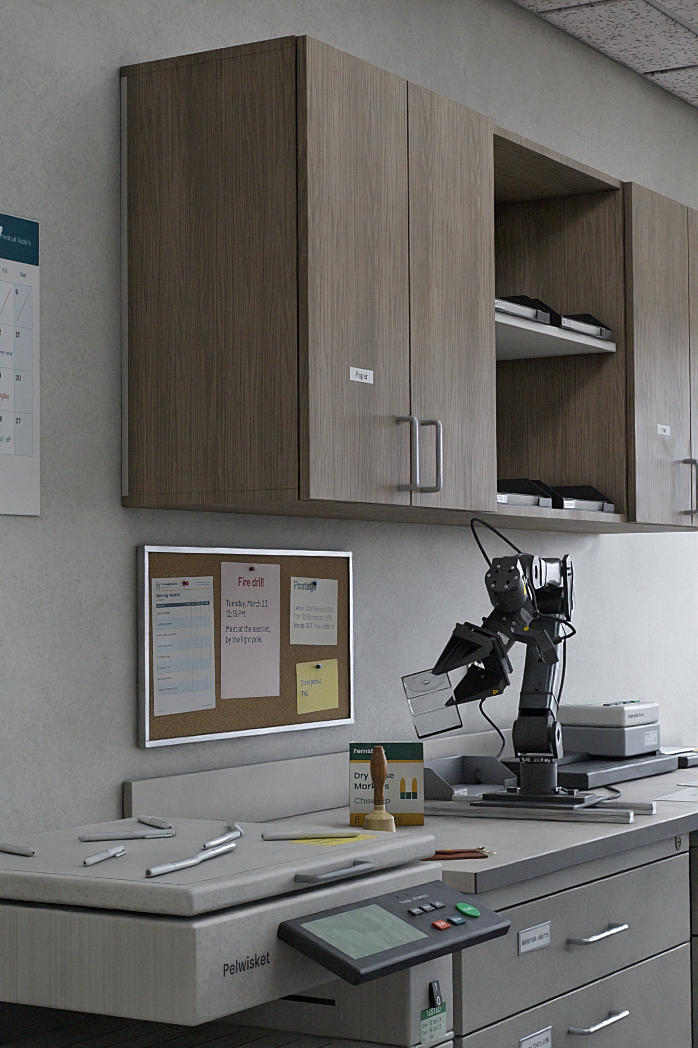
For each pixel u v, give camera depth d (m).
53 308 2.948
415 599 3.883
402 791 3.291
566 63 4.567
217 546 3.301
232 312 2.977
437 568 3.965
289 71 2.935
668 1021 3.423
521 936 2.932
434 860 2.860
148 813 3.085
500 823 3.315
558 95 4.524
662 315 4.107
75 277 2.995
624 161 4.849
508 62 4.303
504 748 4.158
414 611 3.879
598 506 3.894
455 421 3.300
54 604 2.933
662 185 5.061
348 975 2.288
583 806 3.371
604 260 3.999
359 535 3.703
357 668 3.685
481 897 2.829
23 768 2.863
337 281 2.982
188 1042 2.626
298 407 2.915
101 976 2.262
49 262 2.943
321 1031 2.650
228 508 3.153
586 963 3.135
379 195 3.099
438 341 3.255
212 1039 2.641
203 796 3.214
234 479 2.967
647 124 4.984
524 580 3.267
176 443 3.025
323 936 2.340
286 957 2.358
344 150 3.009
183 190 3.031
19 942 2.327
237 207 2.978
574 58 4.606
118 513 3.071
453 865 2.806
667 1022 3.419
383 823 2.947
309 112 2.925
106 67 3.074
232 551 3.311
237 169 2.980
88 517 3.007
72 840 2.657
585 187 3.967
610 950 3.217
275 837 2.639
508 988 2.896
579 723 4.163
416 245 3.198
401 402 3.142
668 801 3.644
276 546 3.457
